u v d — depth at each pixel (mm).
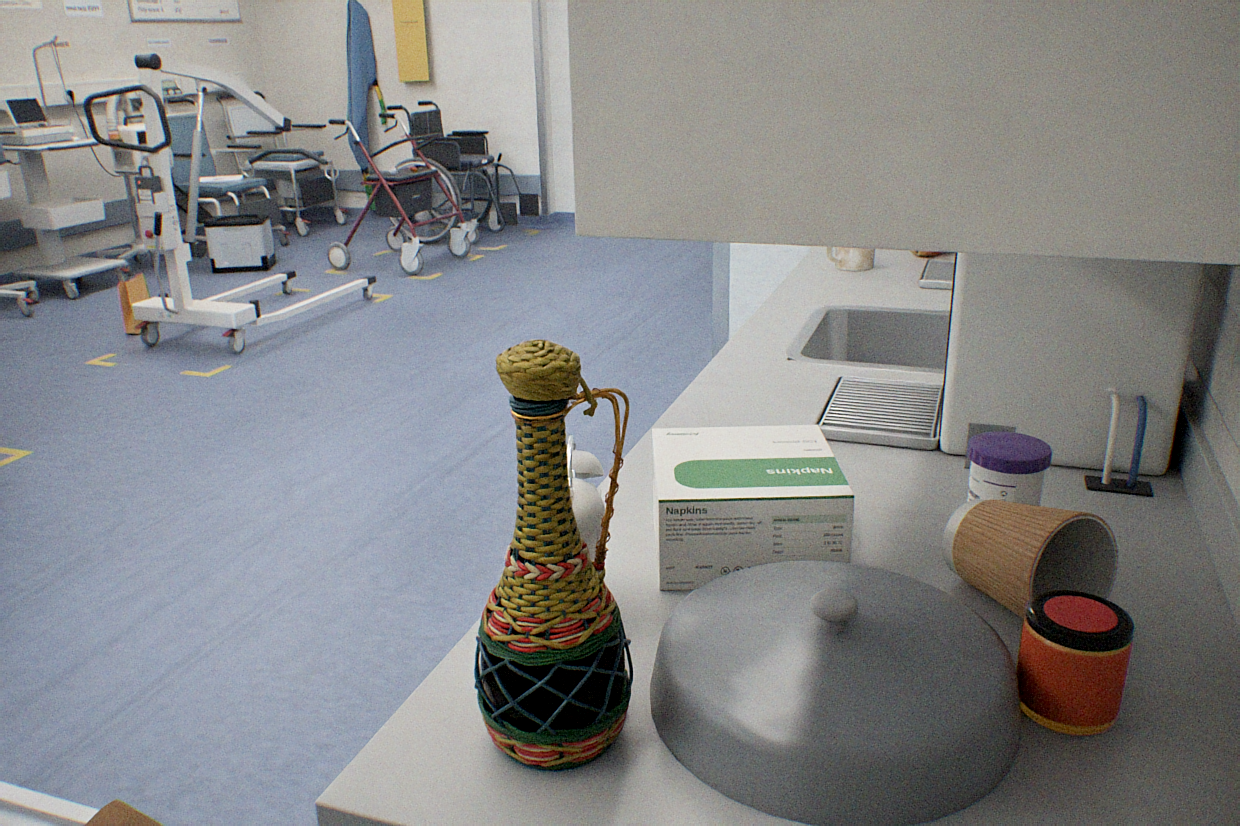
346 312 5477
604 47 443
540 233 7533
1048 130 395
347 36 7637
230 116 7489
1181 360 1065
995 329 1116
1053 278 1078
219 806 1953
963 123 405
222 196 6953
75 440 3788
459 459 3533
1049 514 823
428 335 5016
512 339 4916
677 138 445
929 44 399
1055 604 728
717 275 3009
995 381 1135
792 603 774
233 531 3052
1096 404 1107
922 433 1217
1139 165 389
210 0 7461
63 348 4948
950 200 416
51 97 6246
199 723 2193
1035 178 403
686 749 690
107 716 2224
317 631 2524
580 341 4857
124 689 2315
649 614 877
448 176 7015
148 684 2331
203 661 2413
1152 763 687
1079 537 862
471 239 7180
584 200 470
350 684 2314
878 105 413
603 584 693
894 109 411
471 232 7153
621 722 705
